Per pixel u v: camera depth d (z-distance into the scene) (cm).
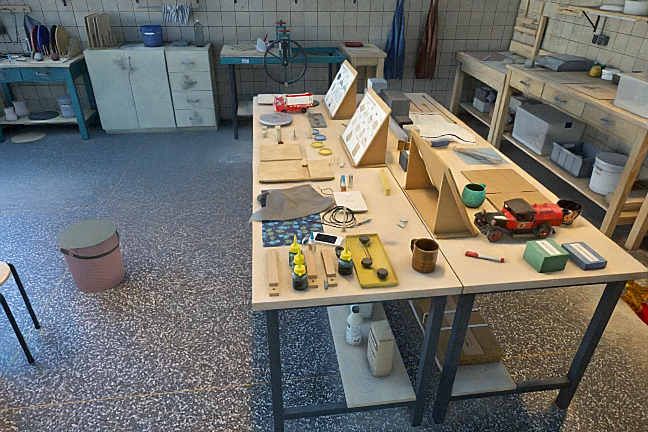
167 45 473.6
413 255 152.0
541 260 151.2
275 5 482.3
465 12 513.4
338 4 490.5
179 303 254.0
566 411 196.7
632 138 286.1
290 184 210.2
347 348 200.5
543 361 221.1
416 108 320.7
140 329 235.9
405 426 189.2
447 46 530.6
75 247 242.9
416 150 195.6
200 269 281.9
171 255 294.5
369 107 240.1
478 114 518.9
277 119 281.6
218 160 432.9
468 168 229.5
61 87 495.0
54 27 447.3
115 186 381.0
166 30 480.2
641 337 236.3
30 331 233.5
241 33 492.0
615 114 295.8
